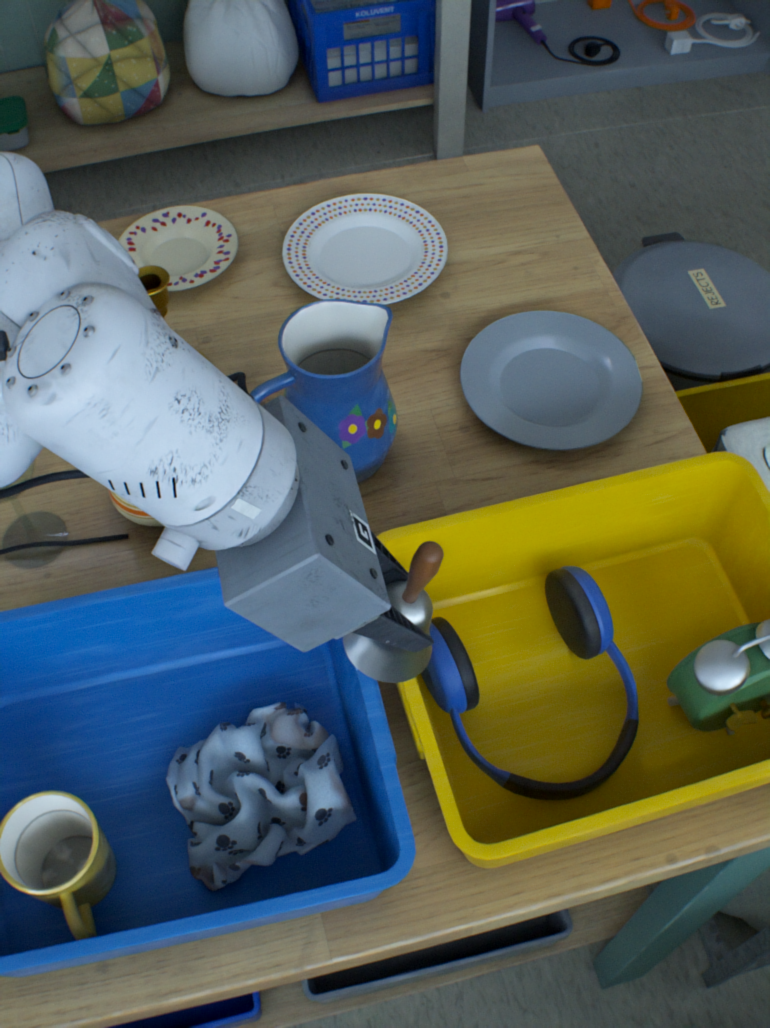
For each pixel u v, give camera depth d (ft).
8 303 1.519
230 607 1.711
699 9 9.582
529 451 3.434
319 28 7.689
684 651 3.019
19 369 1.405
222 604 2.853
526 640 3.042
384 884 2.323
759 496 2.901
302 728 2.791
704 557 3.192
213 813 2.684
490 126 8.911
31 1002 2.503
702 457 2.971
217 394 1.523
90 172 8.615
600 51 9.147
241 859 2.638
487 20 8.284
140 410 1.404
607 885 2.670
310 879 2.667
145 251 3.915
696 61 9.093
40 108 8.284
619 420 3.431
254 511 1.626
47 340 1.399
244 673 2.987
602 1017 5.050
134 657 2.942
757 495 2.910
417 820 2.769
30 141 8.039
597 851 2.718
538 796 2.721
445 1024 5.041
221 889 2.651
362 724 2.646
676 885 3.657
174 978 2.542
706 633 3.050
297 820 2.693
